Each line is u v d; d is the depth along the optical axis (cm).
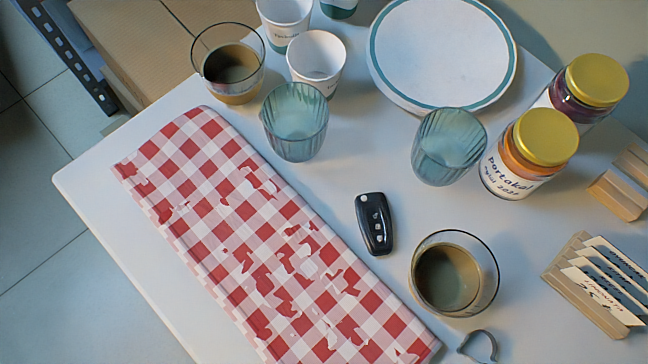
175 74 89.3
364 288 53.4
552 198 59.3
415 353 51.1
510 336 53.1
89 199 58.0
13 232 129.6
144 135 61.3
